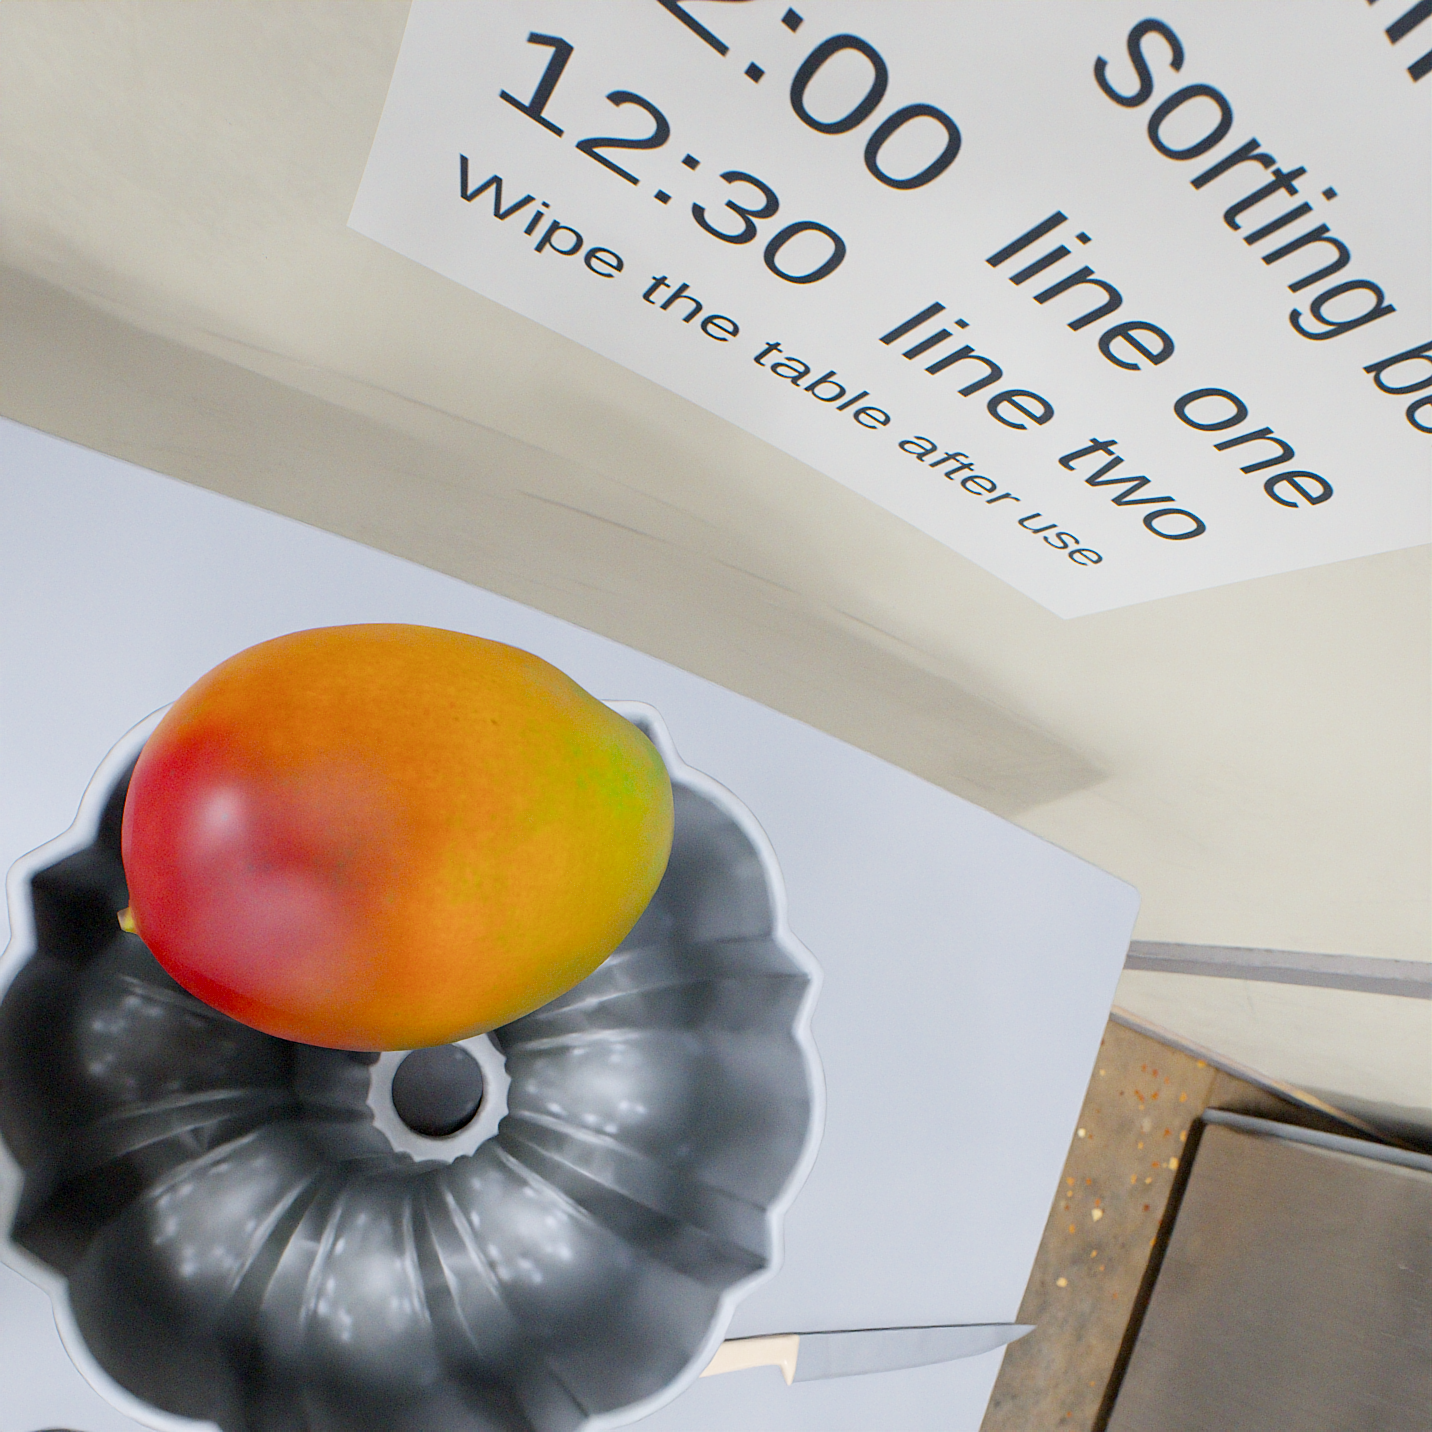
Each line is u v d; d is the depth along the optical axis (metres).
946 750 0.663
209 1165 0.402
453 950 0.276
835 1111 0.519
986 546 0.407
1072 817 0.716
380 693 0.247
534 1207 0.463
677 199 0.258
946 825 0.504
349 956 0.266
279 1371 0.406
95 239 0.321
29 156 0.290
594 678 0.420
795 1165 0.408
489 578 0.566
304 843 0.247
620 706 0.338
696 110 0.228
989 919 0.527
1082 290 0.255
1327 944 0.803
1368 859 0.605
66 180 0.297
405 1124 0.345
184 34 0.239
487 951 0.282
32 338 0.388
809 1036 0.395
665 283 0.294
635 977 0.449
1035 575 0.419
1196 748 0.540
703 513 0.442
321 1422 0.388
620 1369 0.422
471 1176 0.445
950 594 0.459
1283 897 0.731
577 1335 0.447
